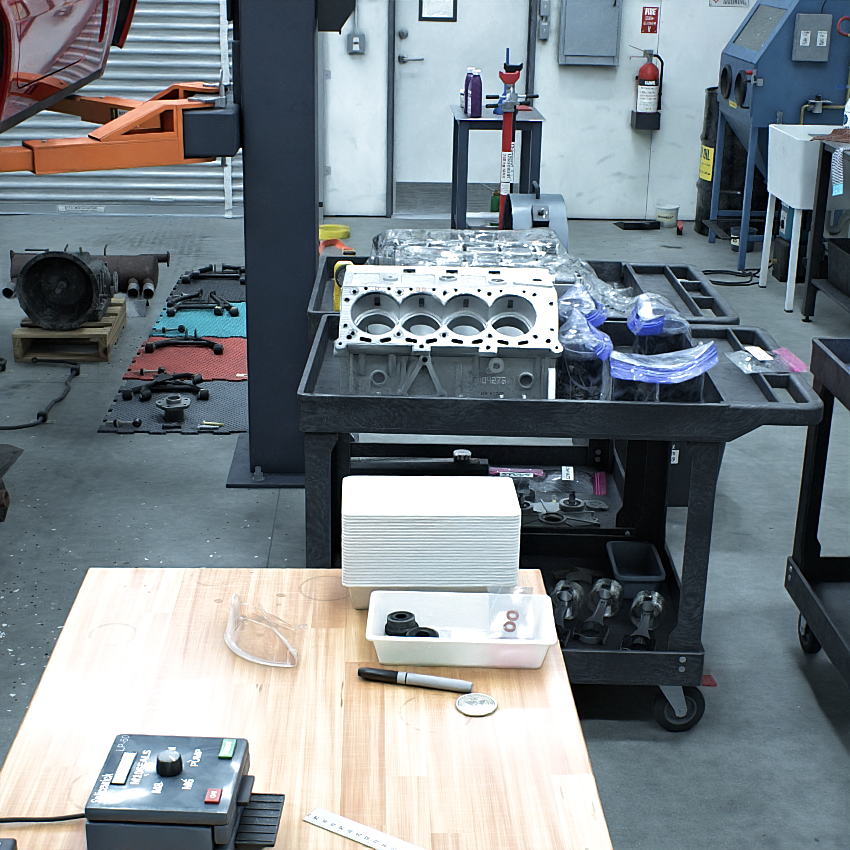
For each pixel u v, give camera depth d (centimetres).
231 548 419.7
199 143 422.4
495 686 161.5
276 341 458.3
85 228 851.1
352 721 153.8
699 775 311.4
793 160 675.7
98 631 172.0
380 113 878.2
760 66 741.6
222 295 700.3
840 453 507.5
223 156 424.5
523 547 376.1
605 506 407.8
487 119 697.0
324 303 391.5
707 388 314.8
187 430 513.4
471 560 175.5
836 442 518.5
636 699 341.9
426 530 173.8
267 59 427.9
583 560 375.2
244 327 645.7
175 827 123.0
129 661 165.2
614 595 340.4
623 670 316.1
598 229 879.5
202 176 881.4
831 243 653.4
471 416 296.2
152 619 175.3
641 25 866.0
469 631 173.7
